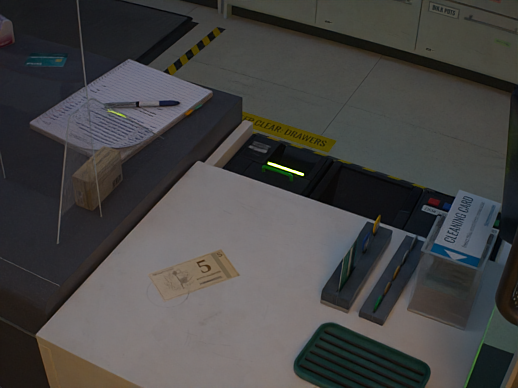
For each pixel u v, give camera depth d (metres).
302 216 1.278
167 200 1.301
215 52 3.606
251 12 3.841
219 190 1.324
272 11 3.696
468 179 2.928
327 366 1.033
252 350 1.063
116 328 1.086
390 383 1.017
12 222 1.204
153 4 3.985
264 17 3.823
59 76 1.539
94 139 1.354
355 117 3.224
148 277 1.164
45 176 1.294
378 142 3.094
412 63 3.584
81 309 1.110
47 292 1.093
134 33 3.725
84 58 1.594
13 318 1.149
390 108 3.284
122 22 3.813
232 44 3.668
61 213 1.224
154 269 1.178
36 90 1.499
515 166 0.978
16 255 1.148
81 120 1.398
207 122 1.423
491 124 3.220
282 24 3.798
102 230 1.196
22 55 1.604
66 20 3.830
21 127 1.402
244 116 3.206
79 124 1.388
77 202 1.235
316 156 1.501
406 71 3.526
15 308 1.127
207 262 1.191
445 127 3.190
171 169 1.316
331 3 3.521
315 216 1.279
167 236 1.234
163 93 1.470
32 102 1.466
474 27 3.251
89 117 1.405
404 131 3.158
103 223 1.209
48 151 1.347
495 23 3.192
